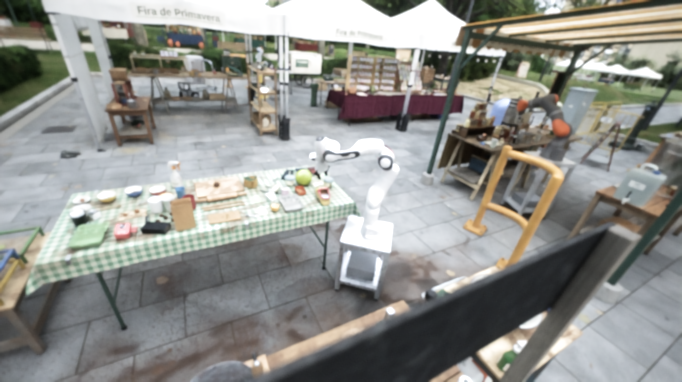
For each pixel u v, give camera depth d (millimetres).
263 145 5268
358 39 5346
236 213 2038
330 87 11814
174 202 1786
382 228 2218
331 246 2926
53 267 1522
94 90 4767
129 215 1909
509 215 3096
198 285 2340
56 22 3546
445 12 7303
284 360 1092
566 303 682
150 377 1711
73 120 5501
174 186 2277
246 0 4631
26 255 1863
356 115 6774
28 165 3817
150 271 2422
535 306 633
